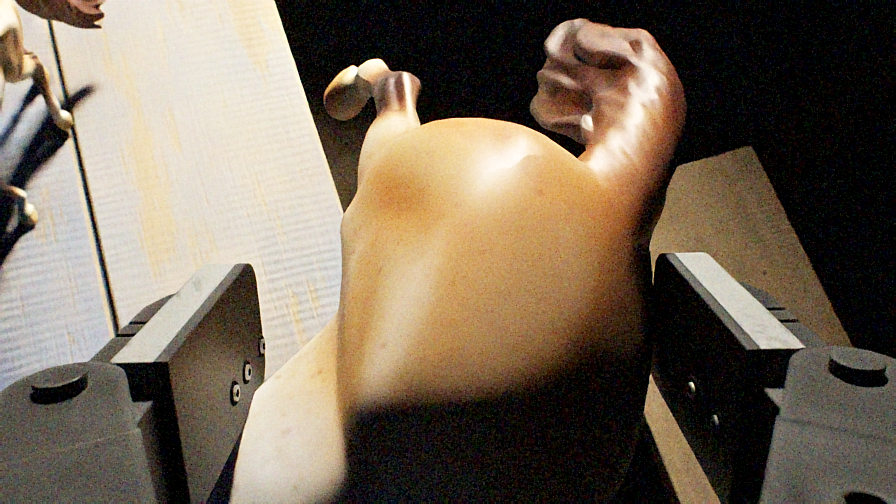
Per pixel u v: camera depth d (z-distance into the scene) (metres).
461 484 0.093
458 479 0.093
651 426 0.783
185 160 0.521
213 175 0.519
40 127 0.519
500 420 0.092
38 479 0.051
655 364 0.118
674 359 0.108
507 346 0.093
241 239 0.505
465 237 0.097
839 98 1.009
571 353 0.096
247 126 0.533
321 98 1.372
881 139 1.446
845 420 0.065
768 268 0.853
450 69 1.414
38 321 0.476
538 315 0.095
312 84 1.380
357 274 0.109
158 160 0.519
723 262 0.851
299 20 1.422
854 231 1.376
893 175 1.422
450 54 1.425
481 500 0.095
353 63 1.401
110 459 0.053
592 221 0.103
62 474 0.051
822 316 0.839
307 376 0.108
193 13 0.560
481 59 1.427
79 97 0.530
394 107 0.153
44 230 0.495
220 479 0.107
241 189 0.517
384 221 0.112
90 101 0.529
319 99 1.371
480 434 0.092
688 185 0.880
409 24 1.440
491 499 0.095
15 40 0.430
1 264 0.486
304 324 0.490
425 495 0.094
